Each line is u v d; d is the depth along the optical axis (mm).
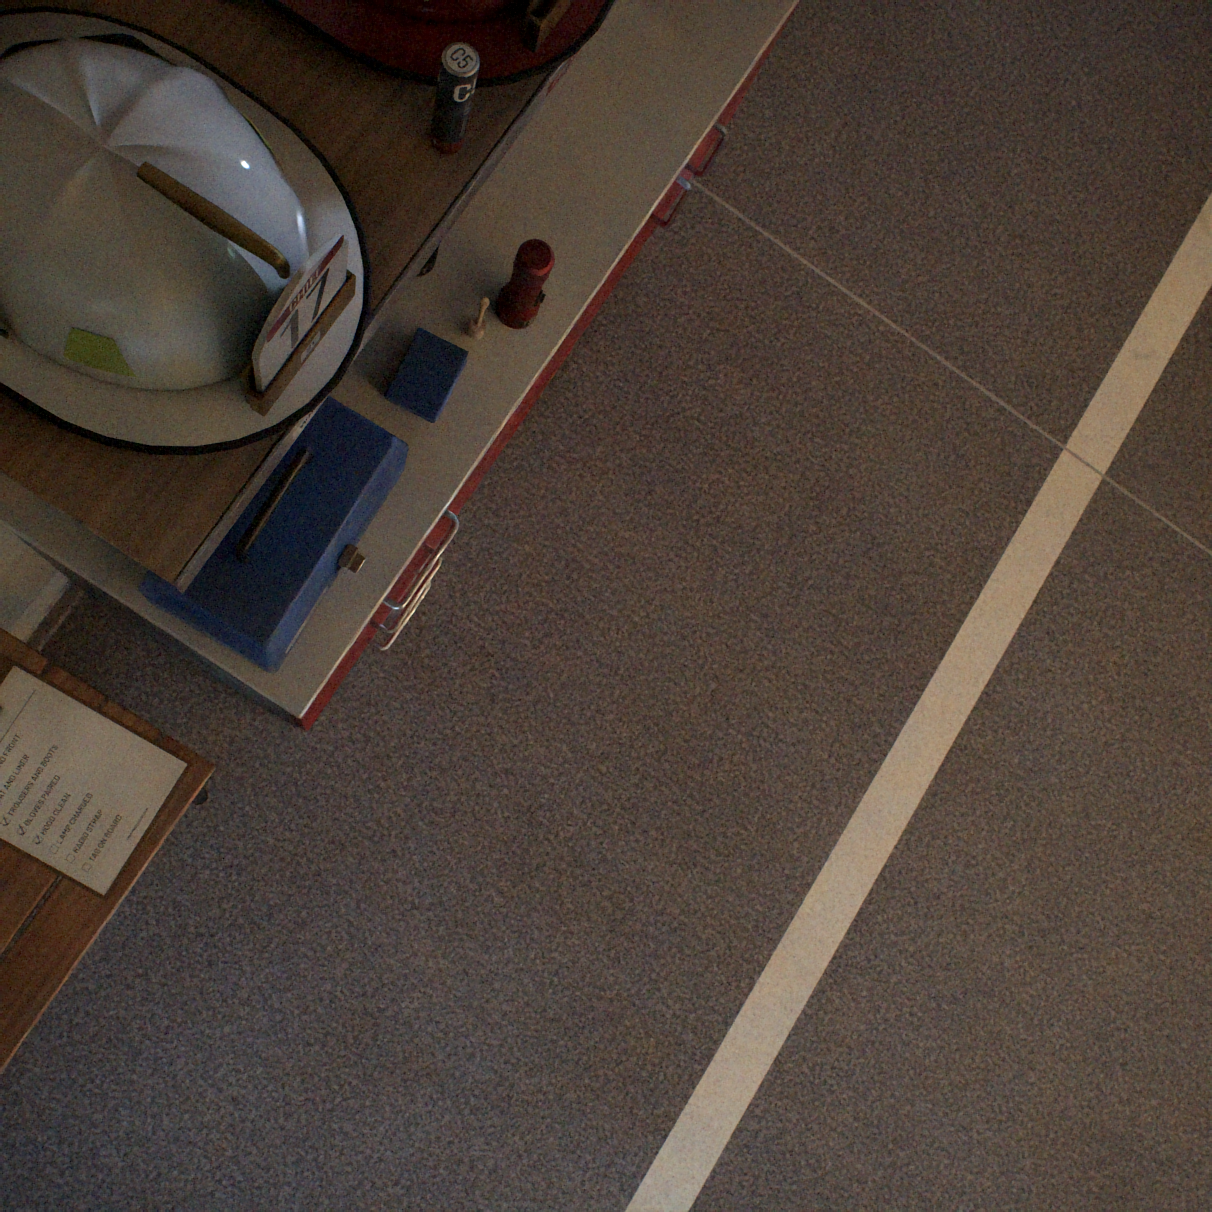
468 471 1675
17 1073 2302
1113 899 2741
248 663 1592
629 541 2641
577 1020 2499
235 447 980
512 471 2613
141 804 1965
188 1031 2365
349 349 1004
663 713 2608
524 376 1706
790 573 2697
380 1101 2412
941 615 2749
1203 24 3069
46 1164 2293
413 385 1645
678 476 2678
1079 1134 2660
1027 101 2951
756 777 2628
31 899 1923
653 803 2581
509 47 1053
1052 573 2811
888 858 2659
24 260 851
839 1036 2592
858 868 2644
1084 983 2704
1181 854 2784
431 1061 2438
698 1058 2533
